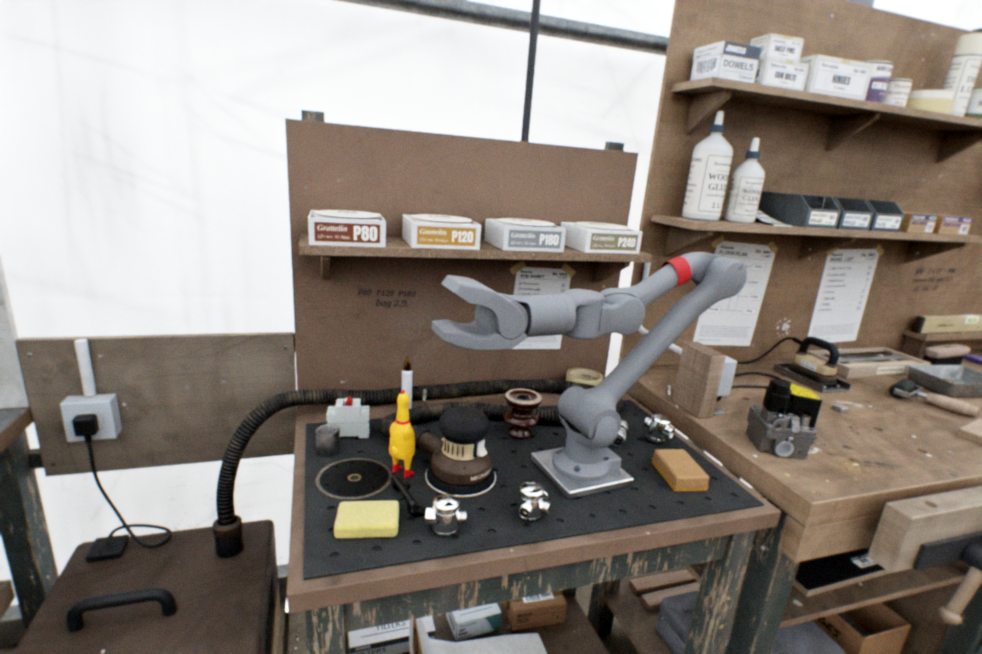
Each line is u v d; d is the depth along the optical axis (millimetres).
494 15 1334
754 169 1263
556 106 1581
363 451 1003
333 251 1006
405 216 1130
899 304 1756
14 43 1168
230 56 1296
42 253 1305
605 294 900
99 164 1284
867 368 1557
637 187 1747
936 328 1792
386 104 1436
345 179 1111
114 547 1084
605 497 919
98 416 1069
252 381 1184
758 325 1593
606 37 1439
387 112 1443
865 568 1364
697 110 1272
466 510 855
